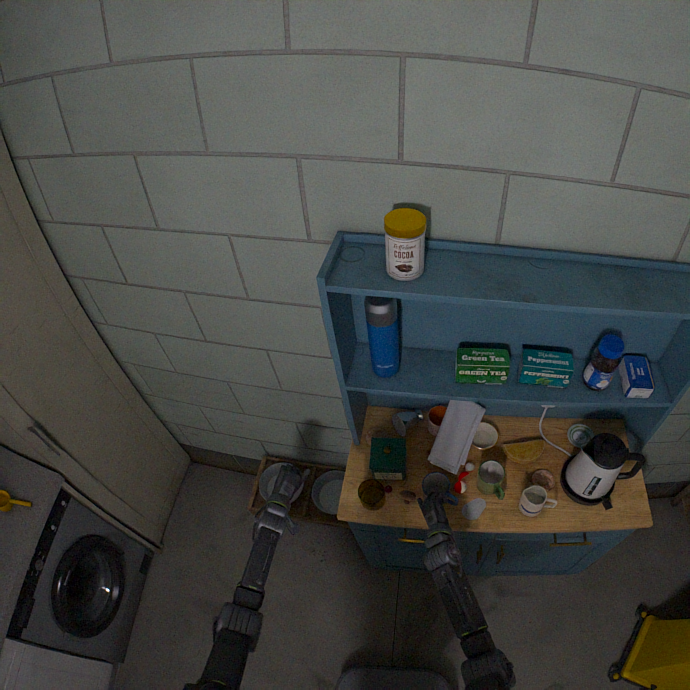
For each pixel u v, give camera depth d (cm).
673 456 175.6
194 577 146.7
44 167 81.2
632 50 71.8
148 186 87.8
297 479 103.1
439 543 90.4
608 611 162.6
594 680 136.7
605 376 112.3
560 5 67.0
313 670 128.3
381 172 88.3
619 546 188.9
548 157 86.4
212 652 49.3
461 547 136.2
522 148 85.1
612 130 82.3
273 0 64.6
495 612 160.4
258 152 84.2
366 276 89.2
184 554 153.6
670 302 93.9
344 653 137.0
